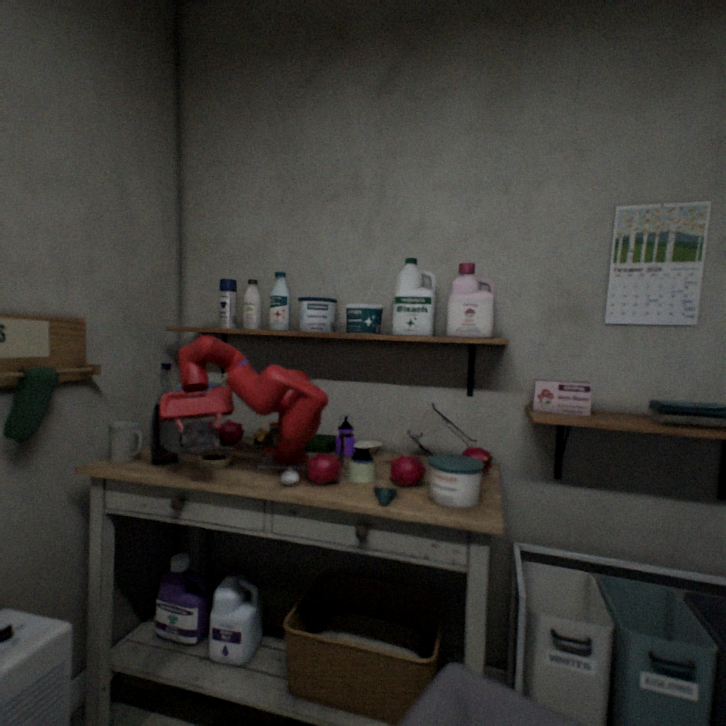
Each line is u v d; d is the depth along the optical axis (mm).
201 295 2014
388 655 1330
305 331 1714
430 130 1709
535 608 1647
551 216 1615
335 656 1384
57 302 1487
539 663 1354
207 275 1999
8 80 1327
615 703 1351
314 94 1820
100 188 1622
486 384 1706
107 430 1701
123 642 1833
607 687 1317
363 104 1770
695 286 1509
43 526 1492
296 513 1302
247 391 1237
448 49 1677
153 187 1858
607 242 1573
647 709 1286
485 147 1660
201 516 1388
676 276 1521
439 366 1749
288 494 1271
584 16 1558
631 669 1289
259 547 2009
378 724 1362
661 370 1553
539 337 1647
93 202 1597
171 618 1671
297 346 1905
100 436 1673
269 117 1877
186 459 1580
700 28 1476
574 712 1338
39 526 1479
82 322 1554
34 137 1400
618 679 1326
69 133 1506
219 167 1951
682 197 1511
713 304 1504
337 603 1742
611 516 1620
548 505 1673
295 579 1970
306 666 1420
